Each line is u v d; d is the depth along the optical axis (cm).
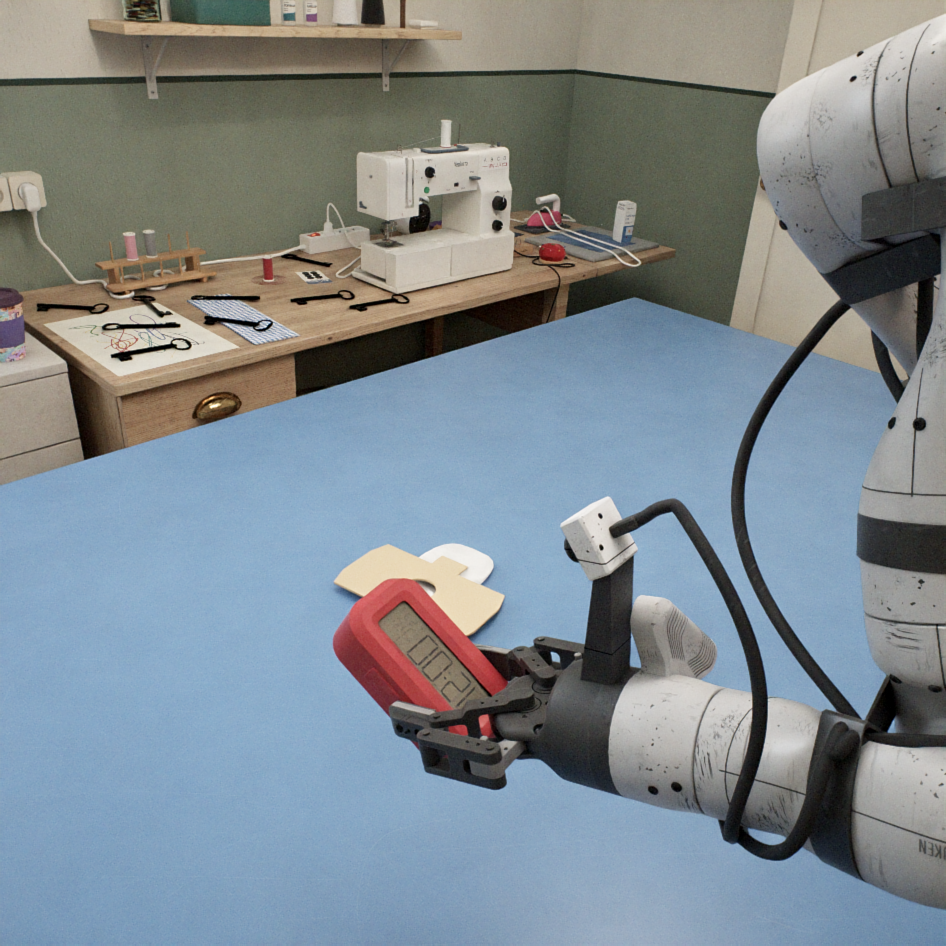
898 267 42.0
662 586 109.9
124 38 184.7
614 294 297.8
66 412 158.8
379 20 212.3
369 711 88.3
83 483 125.0
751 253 202.7
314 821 76.3
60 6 174.2
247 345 166.6
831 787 40.4
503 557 113.8
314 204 232.7
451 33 221.8
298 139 222.1
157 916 67.8
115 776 79.5
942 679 37.9
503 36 255.5
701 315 275.4
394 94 237.0
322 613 101.7
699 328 199.7
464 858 73.8
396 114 239.9
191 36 194.1
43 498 120.9
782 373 48.3
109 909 68.1
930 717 43.1
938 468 37.4
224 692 89.6
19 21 170.4
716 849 75.8
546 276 218.6
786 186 41.0
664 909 70.5
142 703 87.7
